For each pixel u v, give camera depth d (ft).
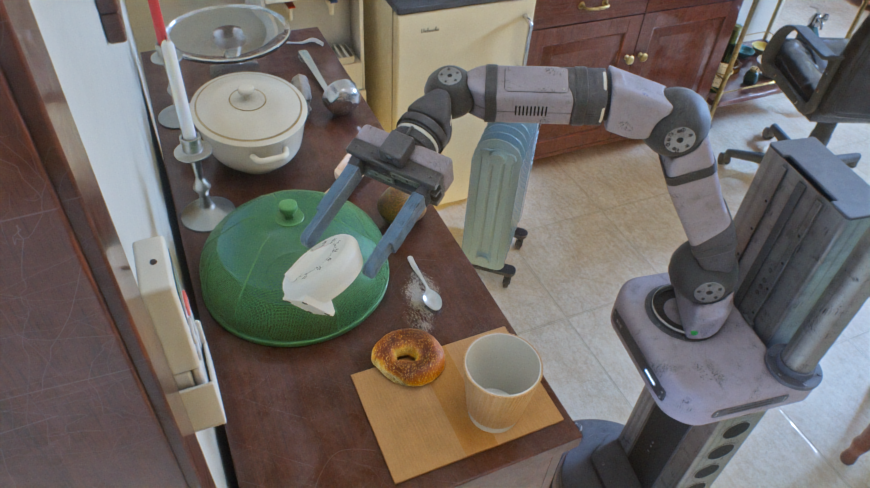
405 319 3.385
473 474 2.792
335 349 3.226
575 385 6.527
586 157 9.328
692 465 4.499
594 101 2.733
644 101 2.725
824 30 12.861
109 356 1.062
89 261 0.942
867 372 6.819
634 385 6.562
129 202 1.841
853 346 7.065
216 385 1.652
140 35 7.049
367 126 2.737
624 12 7.601
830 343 3.209
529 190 8.721
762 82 9.840
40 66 0.811
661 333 3.613
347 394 3.045
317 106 4.781
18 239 0.858
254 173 4.172
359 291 3.246
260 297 3.219
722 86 9.119
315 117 4.677
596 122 2.836
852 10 13.667
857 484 5.895
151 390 1.176
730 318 3.718
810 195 3.170
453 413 2.985
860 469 6.005
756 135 9.978
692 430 4.428
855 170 9.453
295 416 2.948
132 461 1.269
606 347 6.891
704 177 2.930
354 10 6.786
